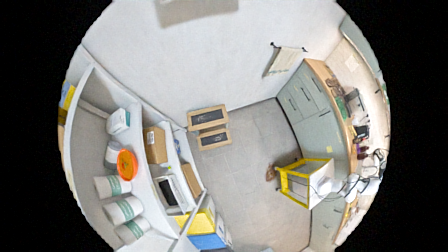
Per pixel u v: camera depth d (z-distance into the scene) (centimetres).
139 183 32.3
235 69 63.0
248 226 93.9
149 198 30.5
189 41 32.7
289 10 18.6
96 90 19.8
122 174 28.4
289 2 13.2
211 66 53.5
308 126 92.9
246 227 93.4
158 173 69.9
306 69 67.5
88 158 14.5
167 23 19.8
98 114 27.2
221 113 86.8
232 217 99.9
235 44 42.3
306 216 87.6
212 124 84.2
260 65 65.2
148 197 30.6
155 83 46.6
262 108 143.1
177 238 24.1
